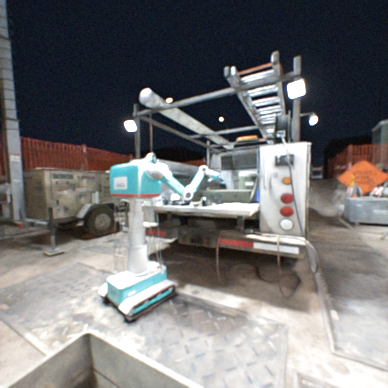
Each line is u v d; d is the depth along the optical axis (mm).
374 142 7673
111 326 1307
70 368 729
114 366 718
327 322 1314
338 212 6405
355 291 1686
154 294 1522
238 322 1327
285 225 1681
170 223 2308
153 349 1117
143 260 1571
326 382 914
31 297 1671
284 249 1513
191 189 1576
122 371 698
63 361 709
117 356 710
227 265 2288
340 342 1146
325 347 1118
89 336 784
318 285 1796
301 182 1616
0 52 2881
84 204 3593
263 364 1013
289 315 1395
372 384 908
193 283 1874
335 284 1804
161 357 1064
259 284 1837
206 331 1249
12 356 1090
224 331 1247
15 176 3048
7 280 1997
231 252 2730
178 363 1026
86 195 3653
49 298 1651
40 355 1093
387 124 6837
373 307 1465
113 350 720
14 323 1351
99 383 760
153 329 1274
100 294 1701
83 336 776
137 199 1521
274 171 1708
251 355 1068
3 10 2909
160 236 2091
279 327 1279
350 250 2719
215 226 2168
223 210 1561
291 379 938
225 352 1090
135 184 1367
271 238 1609
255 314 1402
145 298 1427
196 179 1606
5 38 2877
